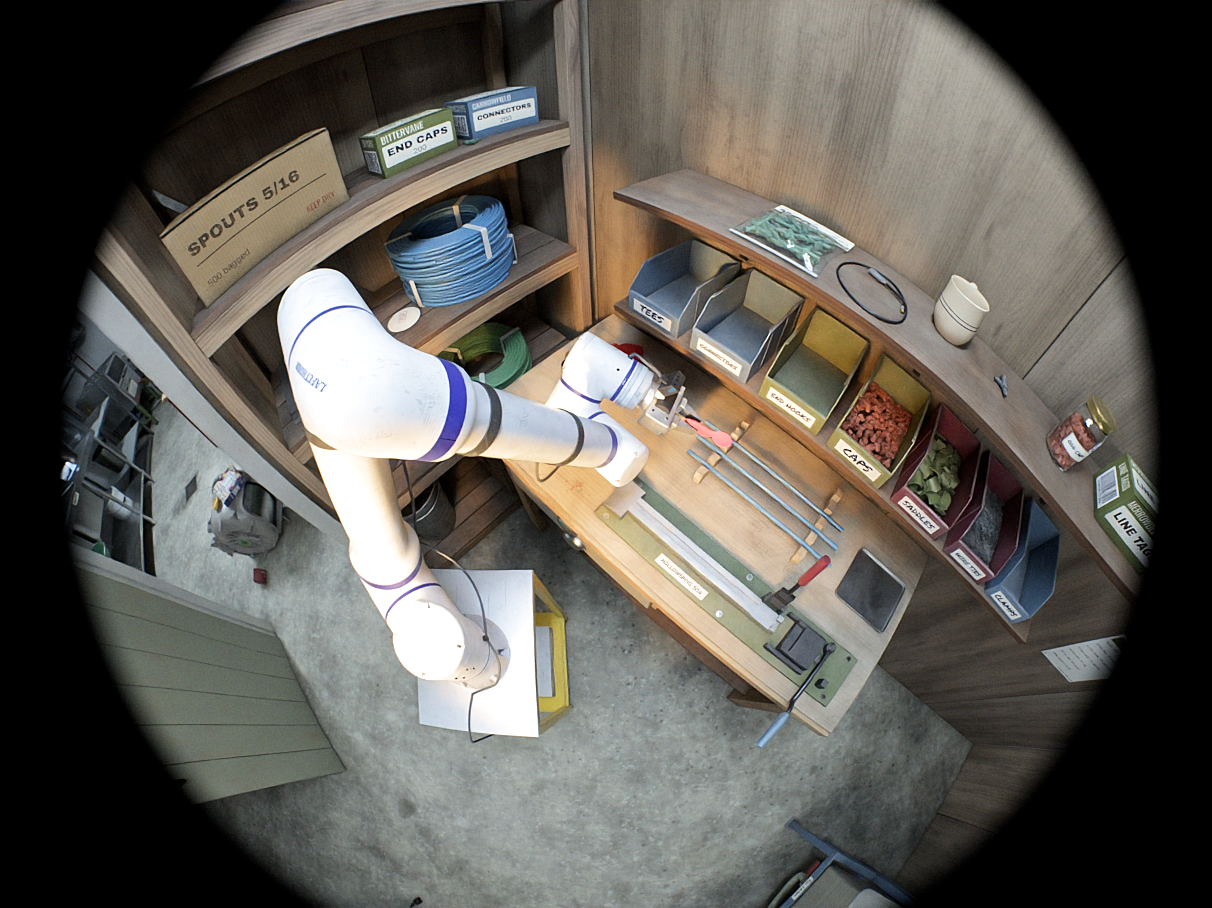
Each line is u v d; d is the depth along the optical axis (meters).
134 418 2.035
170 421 2.424
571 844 1.106
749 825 1.120
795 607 0.891
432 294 1.017
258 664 1.181
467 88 0.824
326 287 0.341
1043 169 0.232
